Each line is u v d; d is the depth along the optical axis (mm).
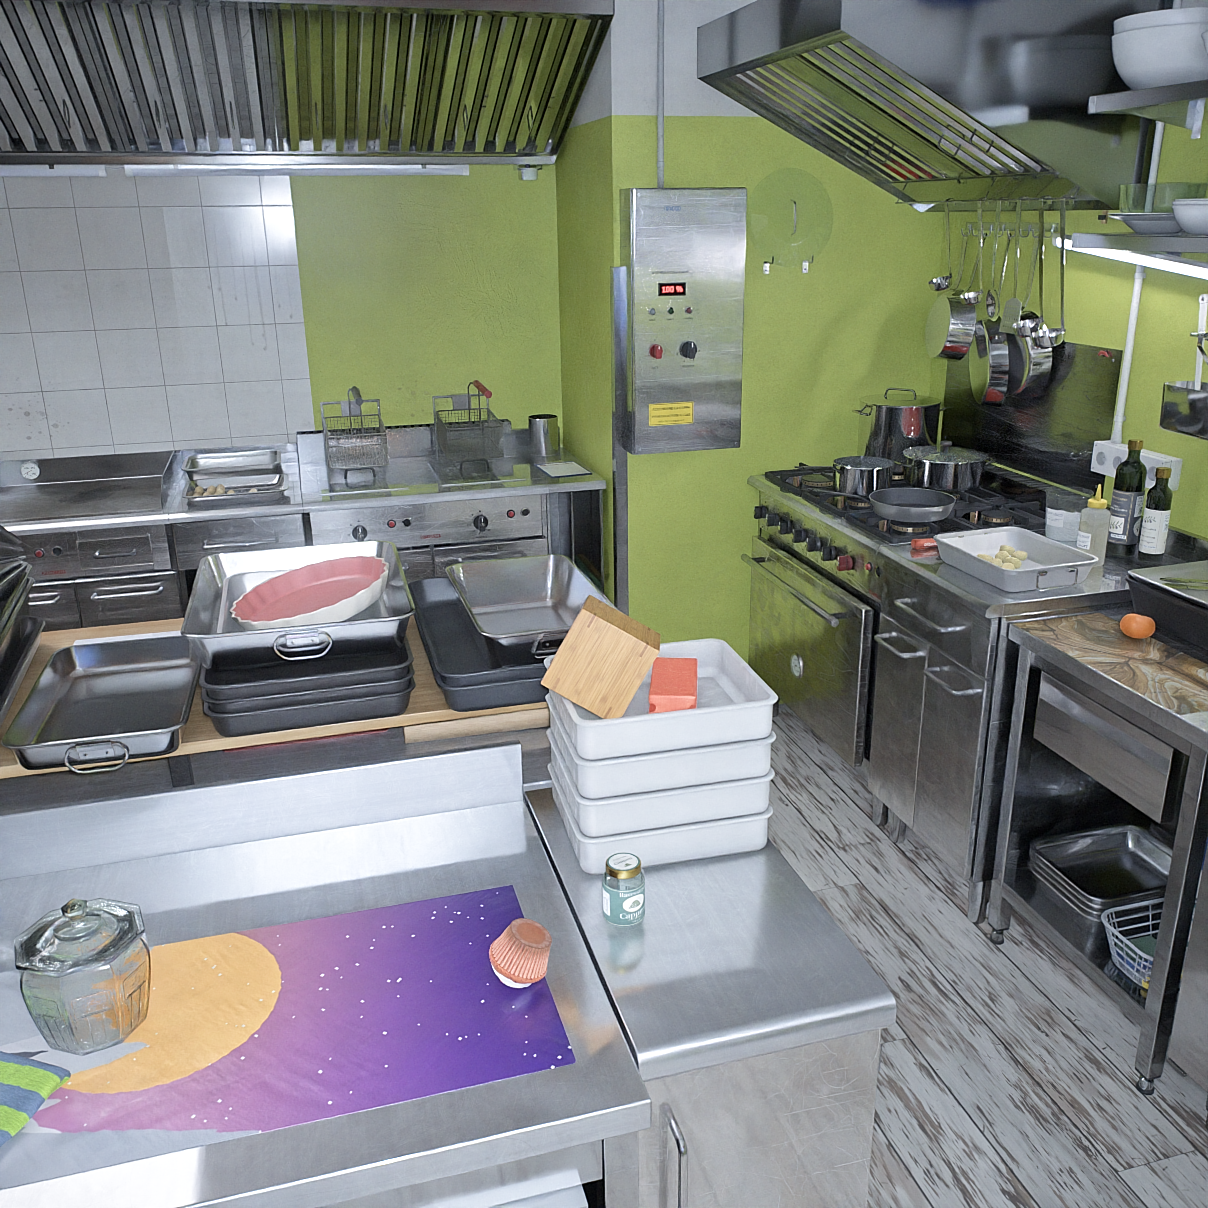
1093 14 2653
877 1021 1331
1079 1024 2505
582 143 3671
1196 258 2716
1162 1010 2226
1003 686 2601
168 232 3770
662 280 3385
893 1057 2414
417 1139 1141
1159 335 2857
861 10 2497
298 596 1982
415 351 4122
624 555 3790
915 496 3243
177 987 1371
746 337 3667
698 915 1495
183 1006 1338
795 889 1549
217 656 1704
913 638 2879
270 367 3998
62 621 3418
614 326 3530
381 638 1764
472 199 4010
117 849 1640
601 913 1502
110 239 3728
